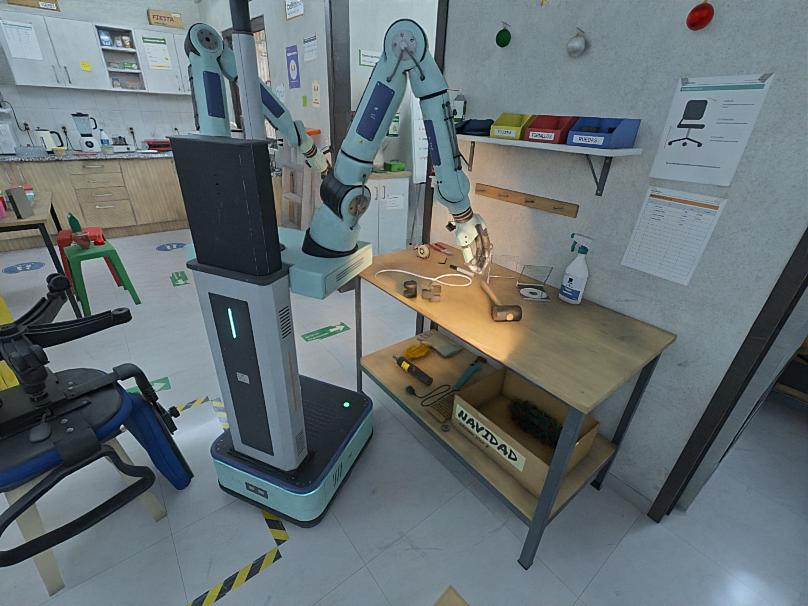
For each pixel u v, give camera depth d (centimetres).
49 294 125.5
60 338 109.9
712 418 125.2
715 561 138.1
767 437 194.6
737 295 112.5
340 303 307.8
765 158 100.4
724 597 127.7
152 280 331.7
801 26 89.8
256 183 89.2
